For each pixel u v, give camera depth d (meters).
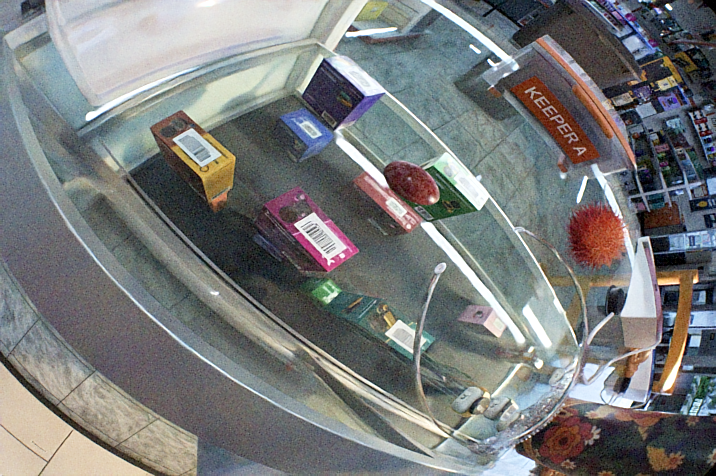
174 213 0.479
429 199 0.108
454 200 0.325
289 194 0.236
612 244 0.128
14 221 0.062
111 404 0.686
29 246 0.065
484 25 0.217
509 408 0.372
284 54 0.374
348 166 0.617
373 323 0.245
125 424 0.680
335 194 0.596
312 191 0.580
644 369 0.241
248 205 0.531
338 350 0.550
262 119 0.563
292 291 0.537
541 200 1.696
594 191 2.214
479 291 0.702
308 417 0.097
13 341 0.555
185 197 0.490
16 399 0.369
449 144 1.427
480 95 1.514
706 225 1.964
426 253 0.655
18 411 0.328
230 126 0.537
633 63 0.547
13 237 0.062
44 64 0.114
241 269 0.511
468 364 0.664
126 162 0.437
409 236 0.644
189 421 0.077
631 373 0.217
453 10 0.218
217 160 0.218
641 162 2.033
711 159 1.786
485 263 1.387
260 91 0.535
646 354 0.214
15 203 0.063
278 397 0.101
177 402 0.077
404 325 0.255
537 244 1.598
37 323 0.636
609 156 0.131
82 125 0.254
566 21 0.594
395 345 0.250
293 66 0.497
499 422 0.411
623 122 3.131
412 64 1.476
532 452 0.104
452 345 0.650
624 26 1.457
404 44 1.508
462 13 0.215
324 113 0.358
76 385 0.644
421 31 1.483
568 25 0.611
